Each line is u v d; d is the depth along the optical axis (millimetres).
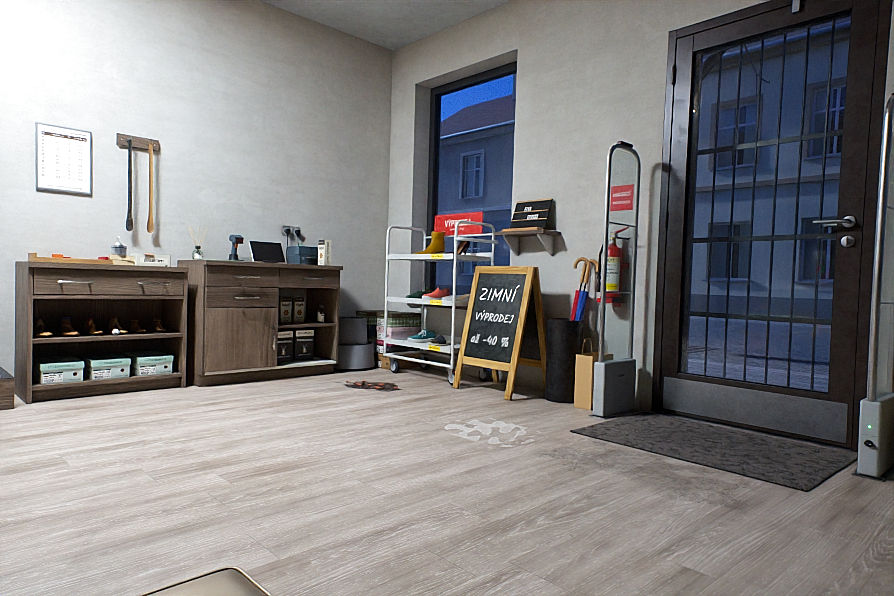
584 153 3754
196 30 4041
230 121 4220
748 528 1807
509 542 1644
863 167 2707
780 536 1760
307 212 4667
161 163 3920
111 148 3721
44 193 3498
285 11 4474
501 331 3757
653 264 3418
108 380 3423
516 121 4158
